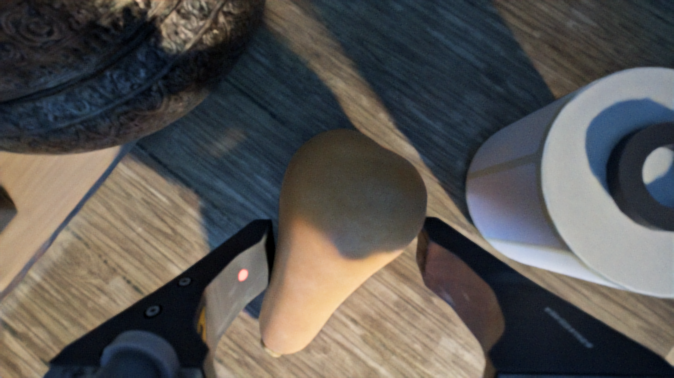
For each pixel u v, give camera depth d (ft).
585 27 0.582
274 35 0.603
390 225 0.357
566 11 0.587
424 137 0.573
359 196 0.346
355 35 0.597
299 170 0.381
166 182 0.582
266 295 0.466
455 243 0.391
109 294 0.566
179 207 0.577
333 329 0.546
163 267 0.567
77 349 0.262
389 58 0.590
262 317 0.466
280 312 0.437
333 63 0.593
